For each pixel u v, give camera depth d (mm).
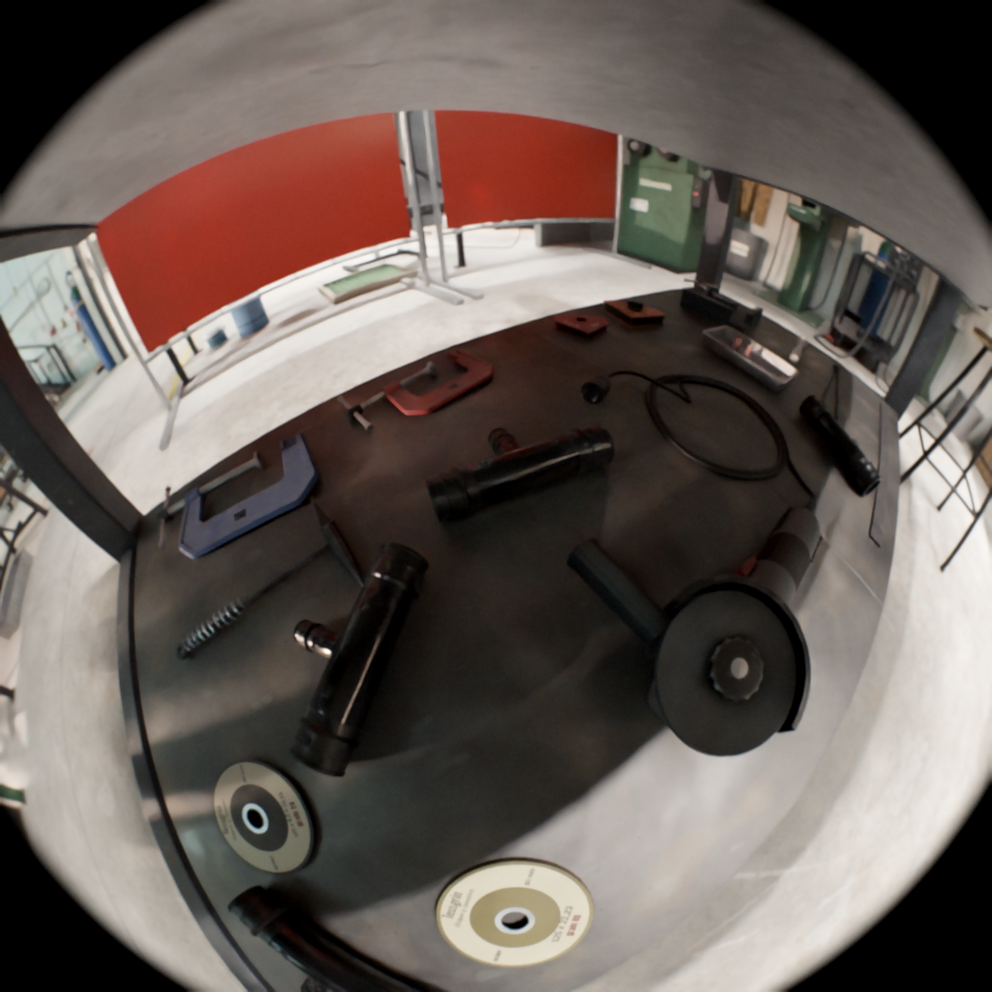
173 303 787
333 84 114
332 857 165
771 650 174
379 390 554
